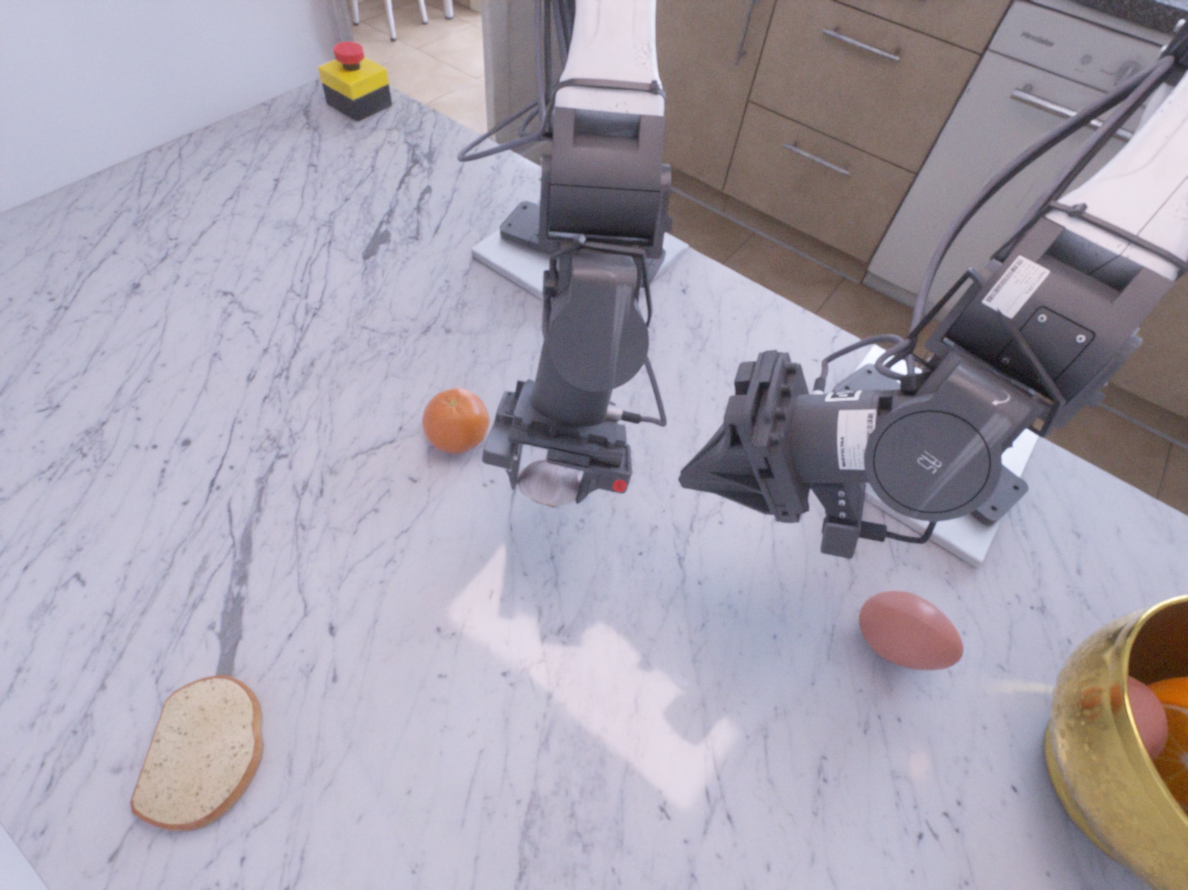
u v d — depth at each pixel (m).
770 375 0.400
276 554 0.557
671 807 0.472
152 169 0.838
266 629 0.520
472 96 2.527
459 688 0.507
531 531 0.588
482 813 0.460
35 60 0.717
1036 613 0.582
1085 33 1.320
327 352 0.688
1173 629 0.497
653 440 0.657
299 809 0.453
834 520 0.449
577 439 0.449
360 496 0.595
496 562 0.569
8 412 0.615
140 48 0.789
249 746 0.458
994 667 0.551
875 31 1.553
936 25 1.474
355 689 0.500
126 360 0.661
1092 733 0.418
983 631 0.569
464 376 0.684
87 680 0.488
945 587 0.590
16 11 0.683
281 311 0.716
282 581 0.544
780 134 1.854
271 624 0.523
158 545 0.553
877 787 0.490
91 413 0.622
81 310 0.694
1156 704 0.444
